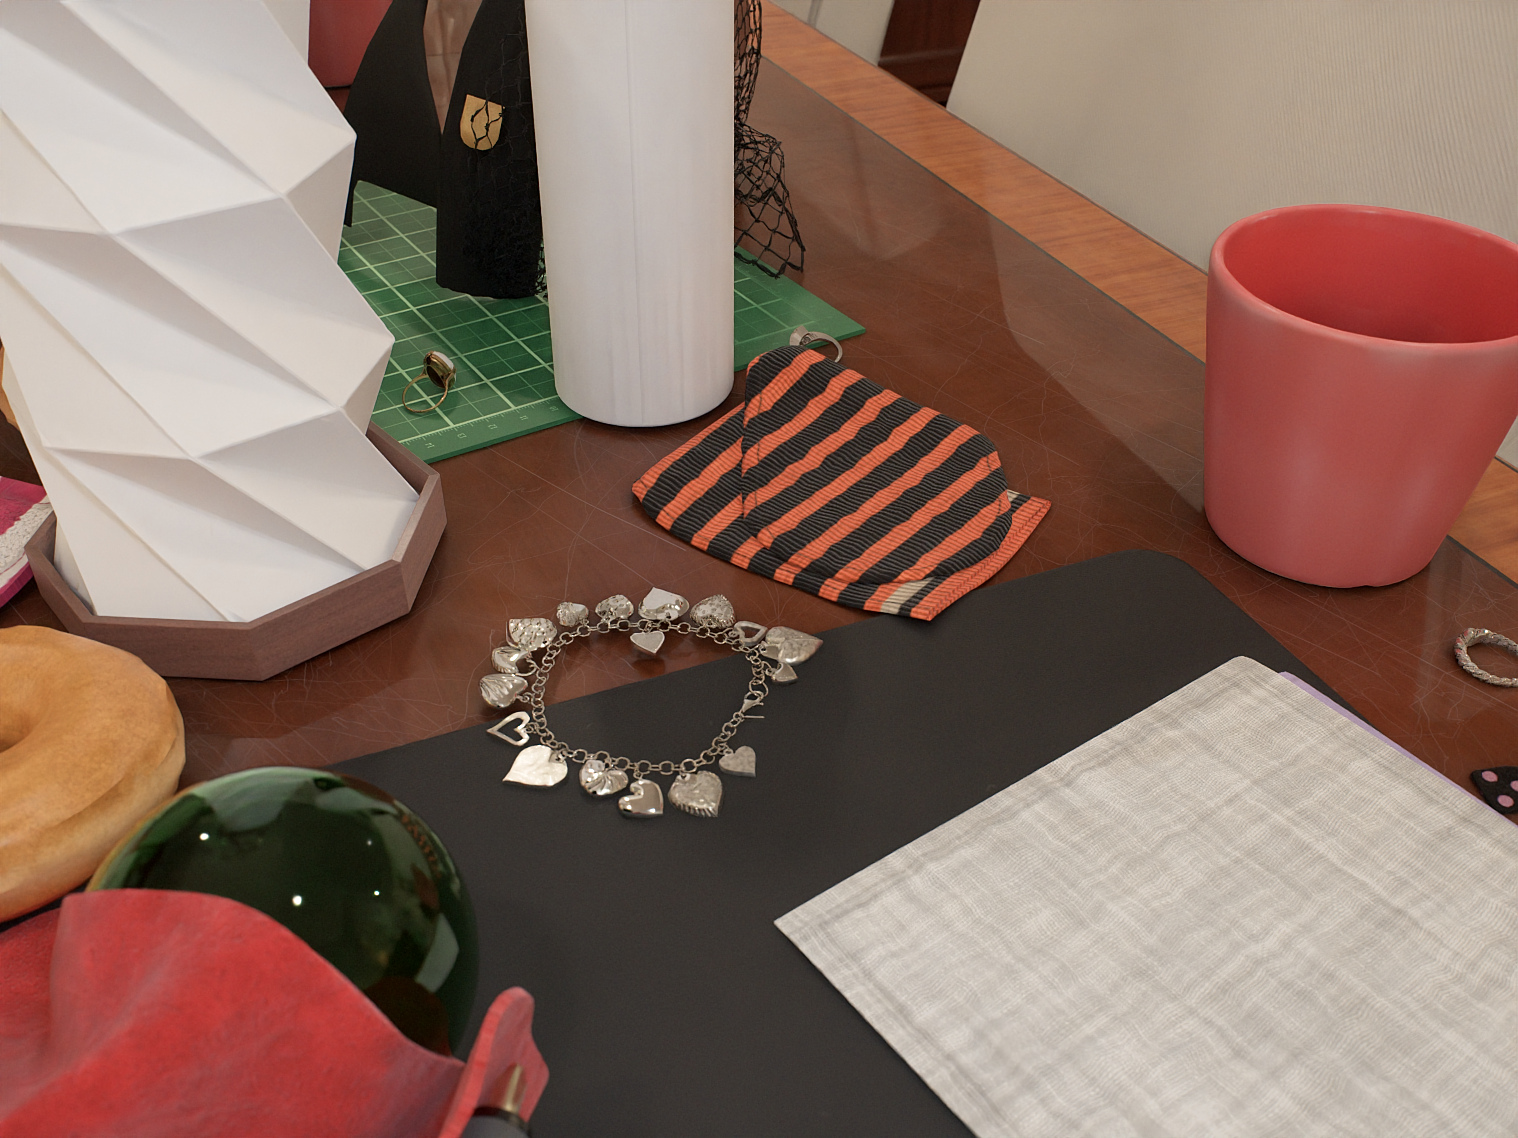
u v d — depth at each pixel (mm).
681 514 499
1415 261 487
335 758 406
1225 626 451
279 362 395
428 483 479
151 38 343
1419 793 390
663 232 503
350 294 418
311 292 408
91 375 391
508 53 584
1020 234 703
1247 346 436
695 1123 311
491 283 625
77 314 375
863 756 403
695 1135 309
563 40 468
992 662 436
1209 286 455
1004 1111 311
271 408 402
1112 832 378
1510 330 461
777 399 545
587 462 532
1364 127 636
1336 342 412
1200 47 730
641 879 366
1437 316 488
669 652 445
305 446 418
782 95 866
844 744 407
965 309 637
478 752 403
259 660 425
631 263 508
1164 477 528
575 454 537
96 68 341
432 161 609
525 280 625
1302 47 669
